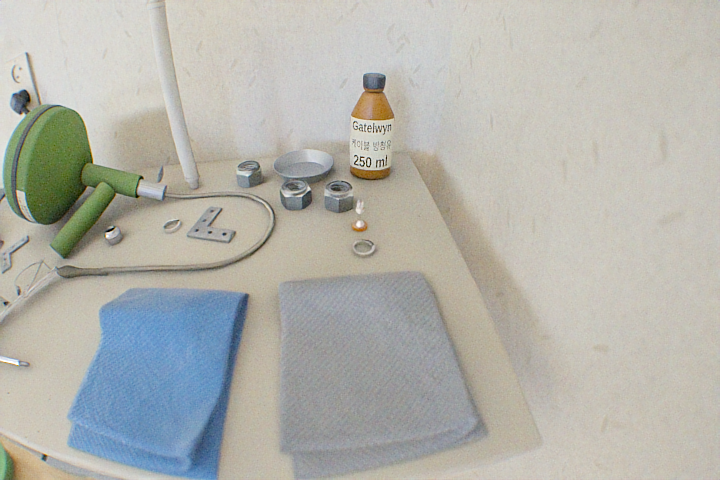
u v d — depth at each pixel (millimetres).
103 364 205
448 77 484
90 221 326
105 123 442
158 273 301
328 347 245
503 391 220
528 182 305
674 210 142
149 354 220
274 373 229
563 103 237
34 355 196
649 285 163
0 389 154
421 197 432
